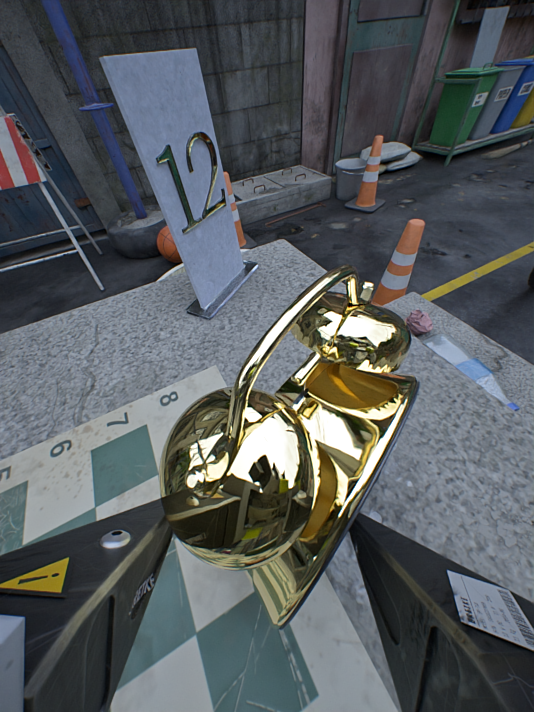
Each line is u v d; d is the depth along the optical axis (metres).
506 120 2.707
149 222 1.844
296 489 0.057
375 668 0.126
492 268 1.485
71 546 0.051
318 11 1.873
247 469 0.059
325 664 0.128
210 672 0.129
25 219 1.922
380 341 0.081
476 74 2.191
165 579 0.154
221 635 0.137
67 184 1.903
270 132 2.242
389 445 0.074
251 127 2.153
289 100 2.151
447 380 0.225
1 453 0.215
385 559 0.060
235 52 1.813
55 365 0.276
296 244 1.852
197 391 0.239
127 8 1.487
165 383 0.248
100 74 1.600
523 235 1.684
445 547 0.153
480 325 1.214
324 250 1.767
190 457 0.065
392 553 0.061
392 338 0.083
